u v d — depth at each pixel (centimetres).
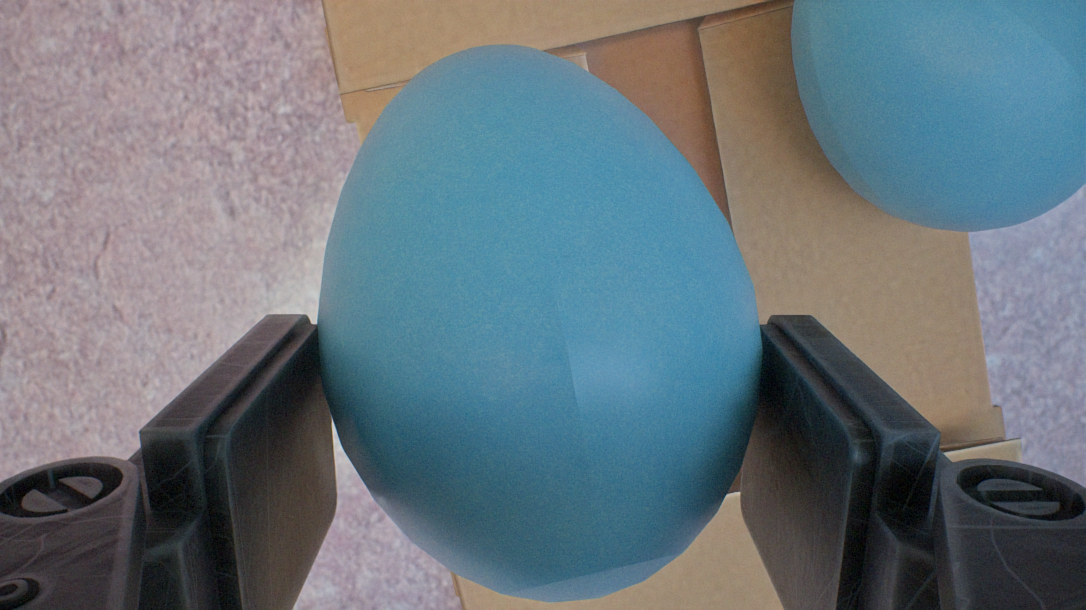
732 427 9.4
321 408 11.1
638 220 8.9
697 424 8.9
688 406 8.8
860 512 7.8
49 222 21.8
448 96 10.1
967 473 7.3
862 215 21.0
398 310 8.8
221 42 21.1
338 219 10.3
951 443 22.0
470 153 9.2
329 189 21.6
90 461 7.4
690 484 9.1
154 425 7.5
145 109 21.4
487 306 8.4
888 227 21.1
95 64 21.2
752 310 10.0
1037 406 22.1
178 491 7.6
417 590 23.0
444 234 8.8
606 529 8.8
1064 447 22.2
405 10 19.7
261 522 8.7
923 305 21.5
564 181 8.9
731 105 20.4
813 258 21.1
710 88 20.3
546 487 8.5
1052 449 22.2
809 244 21.0
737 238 20.8
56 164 21.6
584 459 8.5
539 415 8.3
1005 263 21.6
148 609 7.1
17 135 21.5
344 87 19.6
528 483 8.5
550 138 9.3
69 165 21.6
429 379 8.6
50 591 5.6
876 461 7.6
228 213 21.7
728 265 9.6
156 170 21.6
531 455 8.4
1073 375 21.9
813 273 21.1
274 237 21.8
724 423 9.2
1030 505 6.7
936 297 21.5
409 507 9.3
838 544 8.0
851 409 8.2
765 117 20.5
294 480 9.8
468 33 19.6
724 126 20.5
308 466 10.4
